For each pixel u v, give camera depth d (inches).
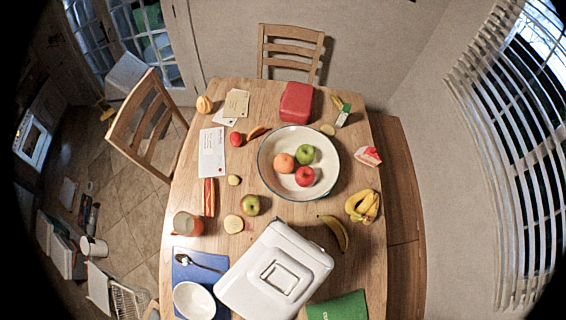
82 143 43.83
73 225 24.29
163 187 47.15
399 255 30.93
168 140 56.09
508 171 13.51
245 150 26.87
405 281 27.33
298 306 9.71
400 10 31.67
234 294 9.41
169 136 56.99
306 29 36.53
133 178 45.51
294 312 9.43
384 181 40.60
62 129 41.23
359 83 54.97
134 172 46.70
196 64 47.19
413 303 23.79
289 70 51.95
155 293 27.78
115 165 45.46
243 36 41.42
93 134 48.28
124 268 27.94
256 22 38.07
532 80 9.31
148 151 25.76
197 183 22.87
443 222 29.28
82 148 42.72
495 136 16.95
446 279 21.58
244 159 26.09
